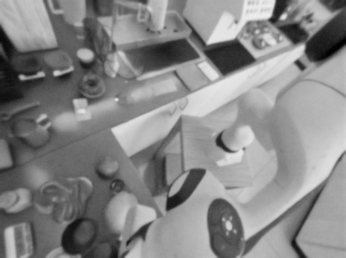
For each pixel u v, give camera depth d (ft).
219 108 7.205
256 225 0.930
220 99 5.540
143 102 2.554
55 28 2.623
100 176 1.830
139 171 5.010
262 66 5.036
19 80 2.107
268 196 0.954
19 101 2.001
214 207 0.690
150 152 5.373
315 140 0.717
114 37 2.726
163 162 4.856
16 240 1.356
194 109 4.555
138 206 1.200
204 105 4.872
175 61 4.153
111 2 3.322
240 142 2.233
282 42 5.041
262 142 1.893
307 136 0.723
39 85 2.160
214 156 2.738
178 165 4.609
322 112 0.688
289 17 6.174
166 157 4.600
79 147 1.994
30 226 1.566
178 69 3.005
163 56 4.093
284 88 1.558
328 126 0.687
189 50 3.663
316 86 0.728
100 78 2.341
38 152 1.840
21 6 1.859
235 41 4.147
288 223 5.865
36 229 1.571
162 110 3.106
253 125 1.934
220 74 3.443
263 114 1.844
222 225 0.661
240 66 3.775
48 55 2.106
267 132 1.788
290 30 5.609
